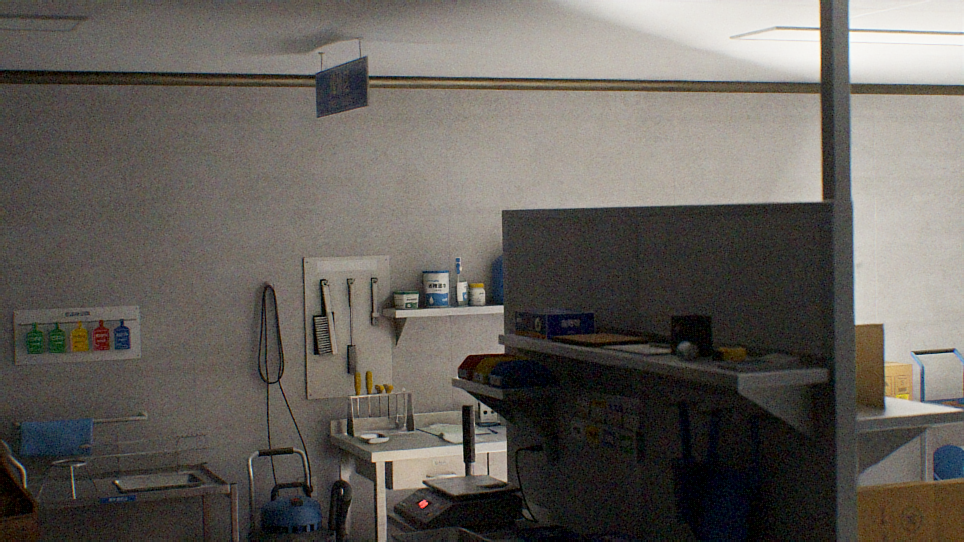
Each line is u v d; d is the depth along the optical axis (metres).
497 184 6.821
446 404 6.756
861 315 7.601
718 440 3.852
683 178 7.188
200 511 6.344
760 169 7.350
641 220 4.194
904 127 7.671
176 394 6.292
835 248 3.367
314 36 5.078
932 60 6.397
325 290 6.483
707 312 3.880
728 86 7.258
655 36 5.295
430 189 6.698
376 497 6.007
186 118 6.277
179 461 6.158
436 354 6.731
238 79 6.346
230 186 6.355
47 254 6.078
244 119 6.370
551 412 4.777
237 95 6.356
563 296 4.683
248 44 5.268
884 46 5.793
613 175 7.044
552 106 6.915
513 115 6.842
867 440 3.510
